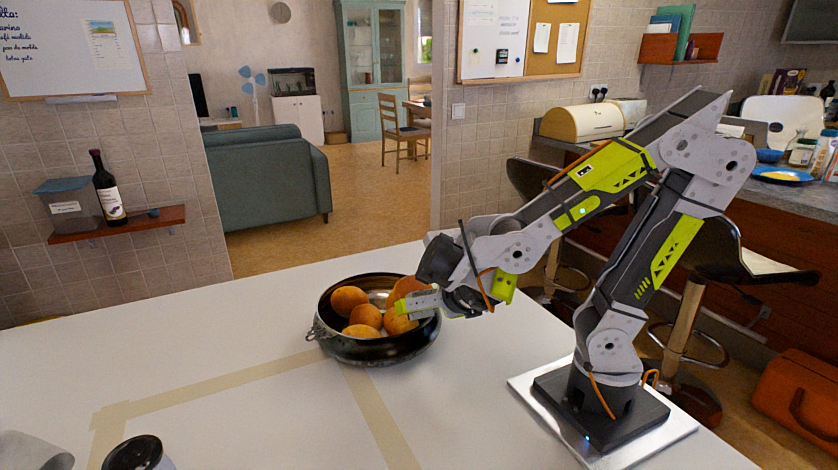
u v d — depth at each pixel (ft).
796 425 5.433
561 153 9.133
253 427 2.062
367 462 1.883
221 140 10.348
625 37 8.665
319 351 2.564
